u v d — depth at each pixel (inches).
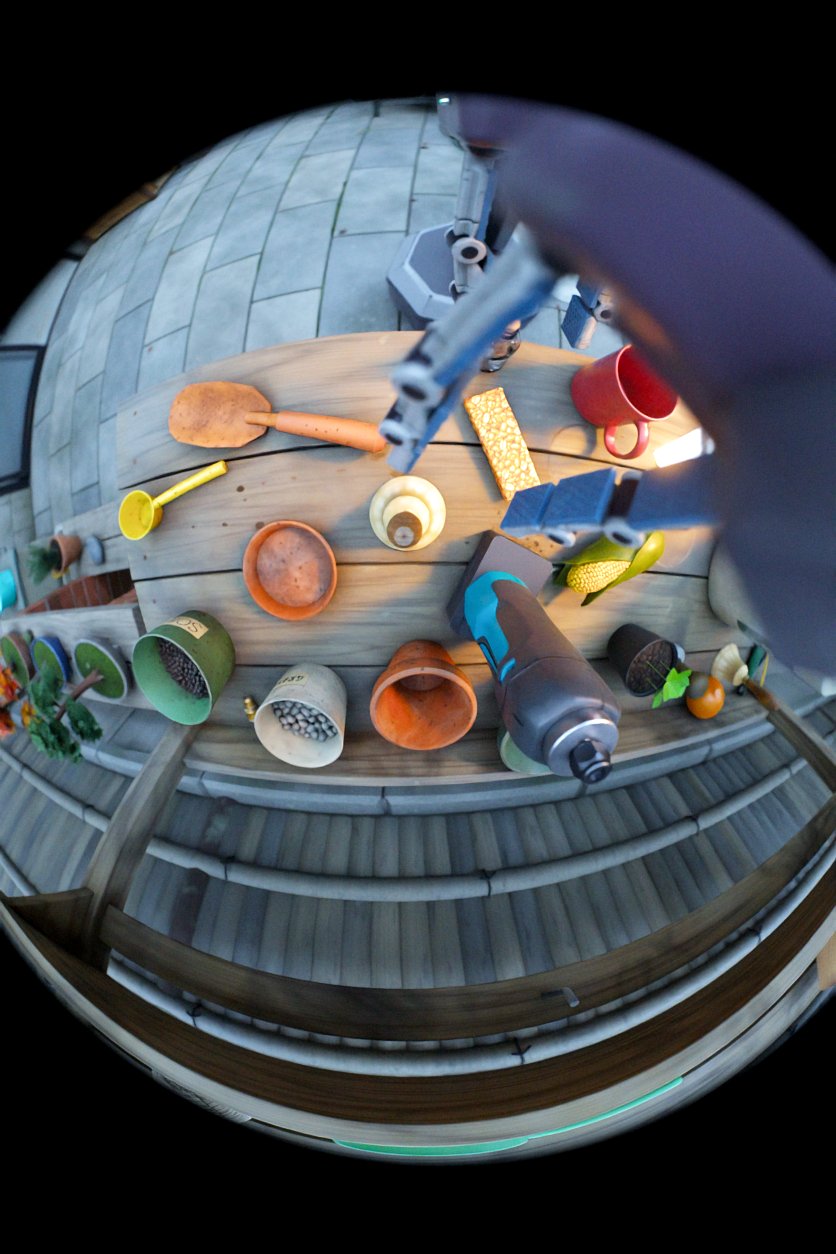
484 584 12.54
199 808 19.52
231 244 19.07
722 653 18.73
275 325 30.14
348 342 10.10
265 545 13.39
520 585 12.32
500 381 11.44
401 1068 5.27
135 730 24.01
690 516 2.76
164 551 12.88
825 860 8.88
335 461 12.42
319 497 13.00
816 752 12.40
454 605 14.47
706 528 14.89
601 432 12.56
